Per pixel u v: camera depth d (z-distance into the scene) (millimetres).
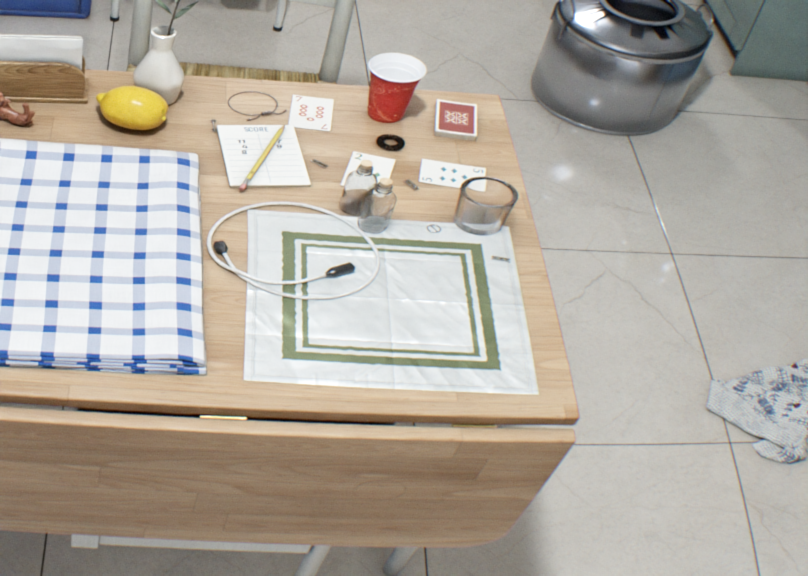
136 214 1724
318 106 1958
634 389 2394
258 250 1690
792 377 2389
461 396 1490
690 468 2223
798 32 3198
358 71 3257
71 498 1609
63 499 1612
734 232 2791
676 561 2041
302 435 1467
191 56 3280
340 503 1589
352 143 1887
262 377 1508
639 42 2901
